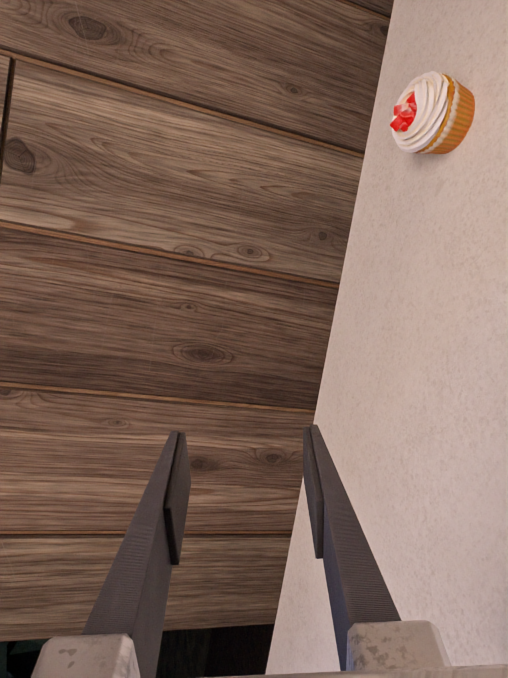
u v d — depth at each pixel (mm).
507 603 339
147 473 703
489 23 430
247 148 688
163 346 686
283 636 626
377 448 497
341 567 105
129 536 116
